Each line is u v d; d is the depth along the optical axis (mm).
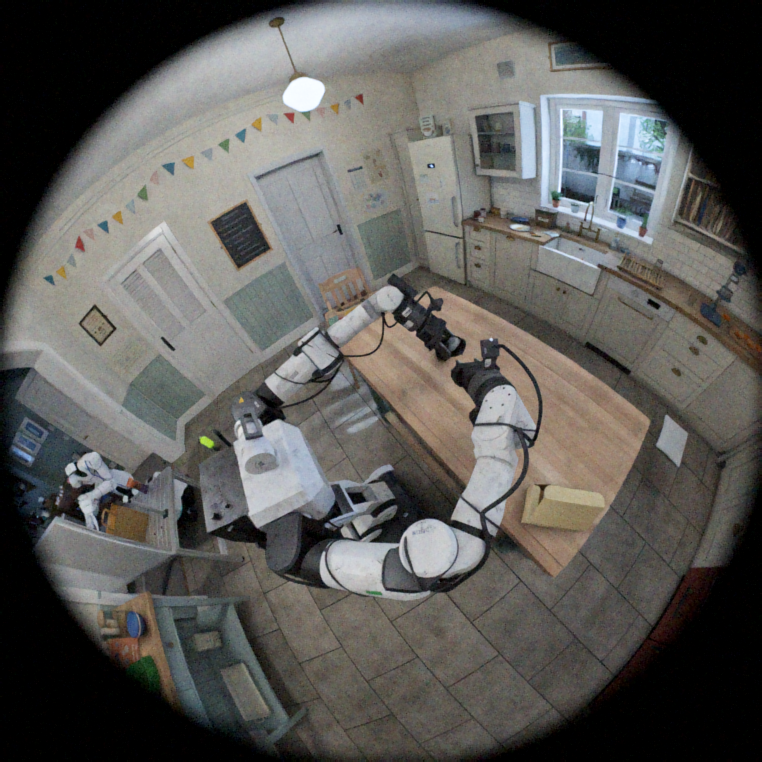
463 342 705
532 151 1334
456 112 1574
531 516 526
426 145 1709
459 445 798
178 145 996
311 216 2359
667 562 639
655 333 1103
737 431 579
